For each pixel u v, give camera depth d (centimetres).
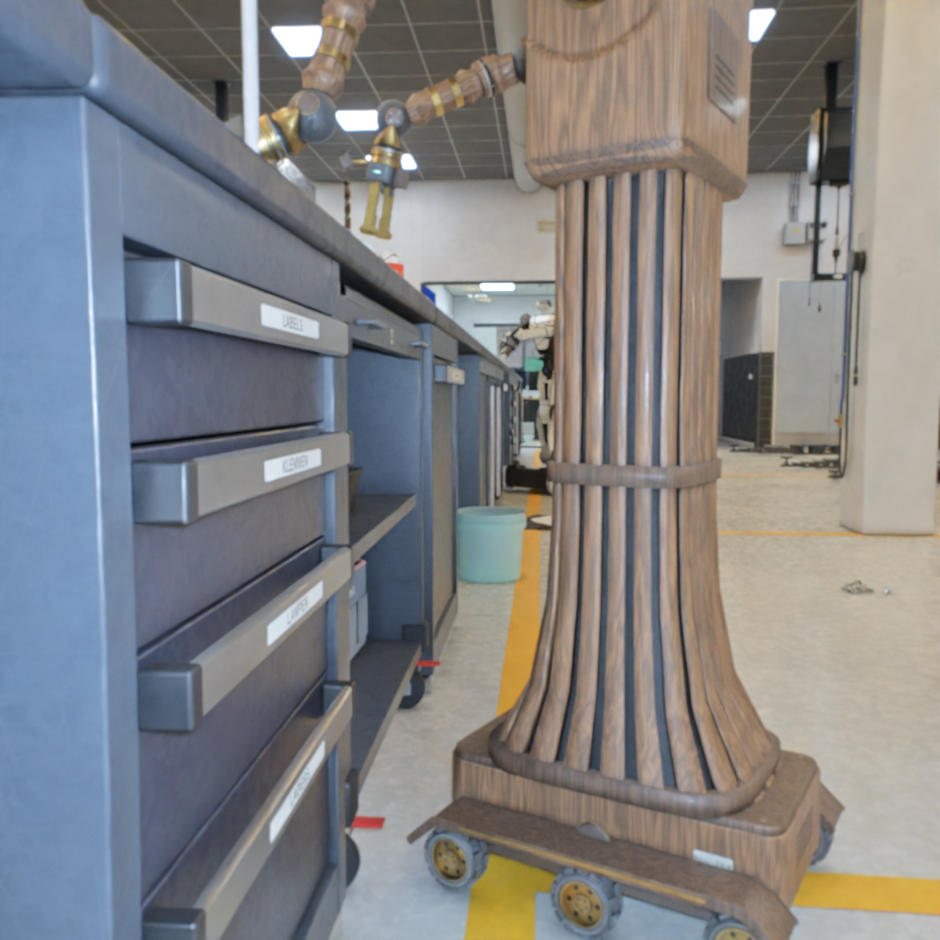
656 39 116.7
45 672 58.0
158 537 68.1
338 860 124.7
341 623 124.7
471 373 393.5
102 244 57.0
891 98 477.5
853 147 512.3
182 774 73.2
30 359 56.4
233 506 84.4
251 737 90.3
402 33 779.9
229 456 72.1
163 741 69.4
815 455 1148.2
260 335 79.5
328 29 129.7
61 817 58.7
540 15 126.0
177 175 68.7
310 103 126.8
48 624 57.7
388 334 169.6
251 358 89.4
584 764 130.1
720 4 126.0
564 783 131.0
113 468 58.4
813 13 746.0
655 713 128.4
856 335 496.8
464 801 141.1
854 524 507.9
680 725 125.5
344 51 130.2
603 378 128.6
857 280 506.6
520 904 136.6
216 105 900.3
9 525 57.4
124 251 62.5
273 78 890.1
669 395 125.0
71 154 55.1
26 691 58.2
